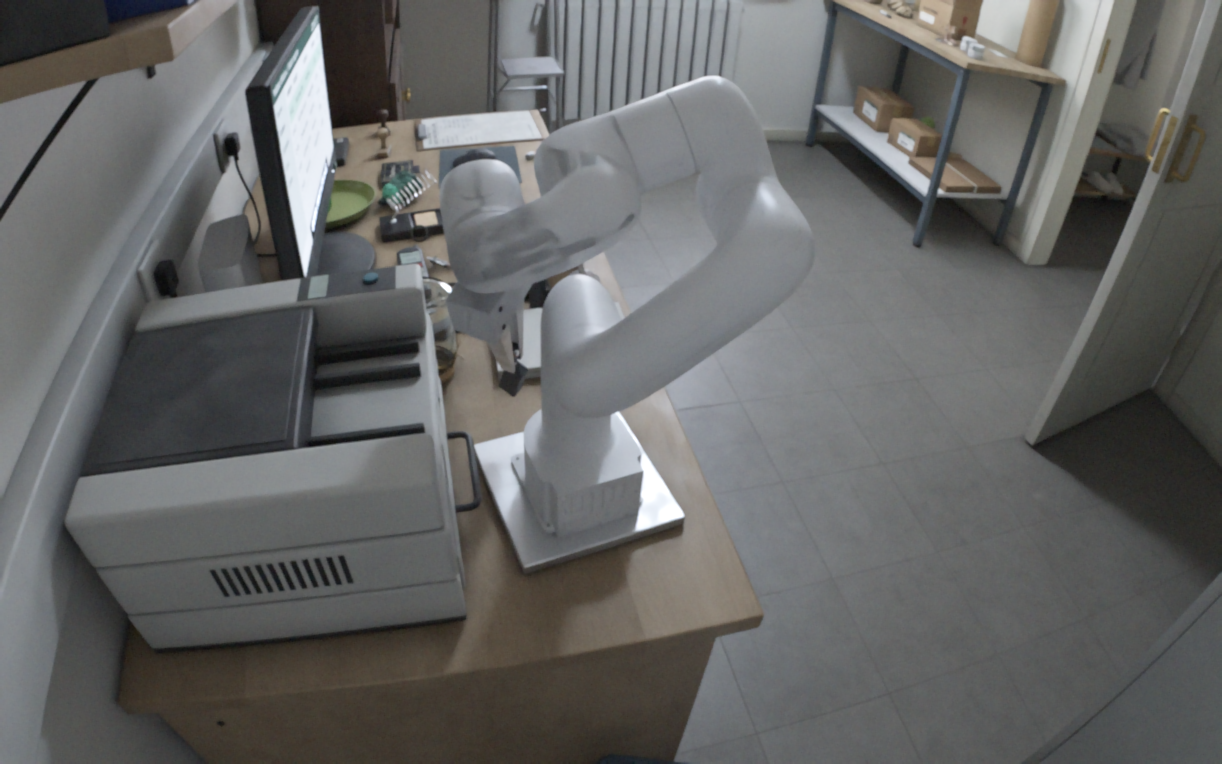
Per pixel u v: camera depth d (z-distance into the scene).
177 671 0.678
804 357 2.376
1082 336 1.834
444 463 0.767
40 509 0.527
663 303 0.600
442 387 1.046
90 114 0.720
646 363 0.622
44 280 0.621
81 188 0.707
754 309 0.602
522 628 0.766
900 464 2.030
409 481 0.608
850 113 3.604
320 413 0.762
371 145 1.711
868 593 1.695
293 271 0.979
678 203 3.152
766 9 3.313
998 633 1.607
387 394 0.790
